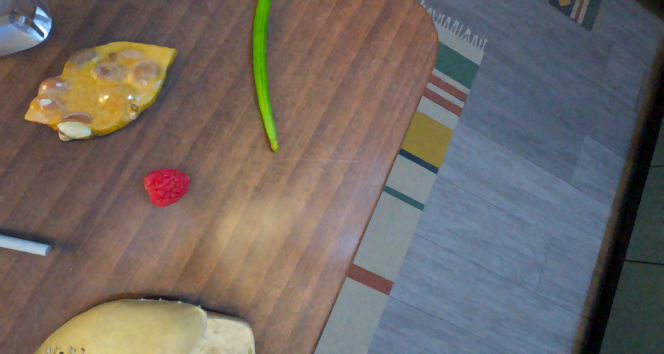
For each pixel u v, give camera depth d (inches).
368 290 40.39
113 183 8.81
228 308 9.13
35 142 8.51
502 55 47.90
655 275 40.70
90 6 9.09
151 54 9.05
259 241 9.46
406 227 42.17
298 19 10.32
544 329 45.24
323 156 10.09
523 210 46.26
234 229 9.35
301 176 9.89
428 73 11.13
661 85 53.56
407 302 41.46
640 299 40.96
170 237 8.98
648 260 42.04
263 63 9.59
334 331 39.07
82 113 8.57
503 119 46.93
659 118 51.51
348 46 10.59
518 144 47.08
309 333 9.52
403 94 10.84
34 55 8.69
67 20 8.93
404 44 11.02
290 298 9.50
